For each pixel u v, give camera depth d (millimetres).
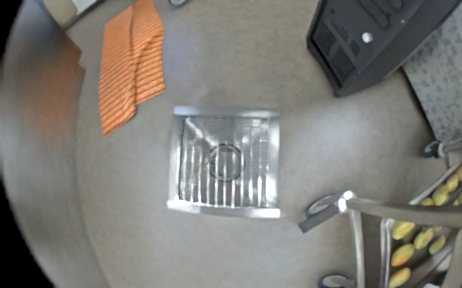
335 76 667
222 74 673
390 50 373
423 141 648
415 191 574
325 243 511
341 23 487
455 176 302
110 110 594
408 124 667
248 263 477
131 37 704
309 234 521
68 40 414
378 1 300
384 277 229
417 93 670
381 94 698
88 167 510
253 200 605
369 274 456
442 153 475
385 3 295
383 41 342
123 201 496
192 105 630
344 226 532
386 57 414
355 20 424
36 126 230
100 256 371
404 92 717
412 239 284
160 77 650
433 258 230
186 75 664
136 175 536
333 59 615
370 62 417
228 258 478
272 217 534
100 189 492
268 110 637
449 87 463
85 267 223
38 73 226
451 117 491
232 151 709
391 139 639
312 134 626
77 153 517
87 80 634
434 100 573
